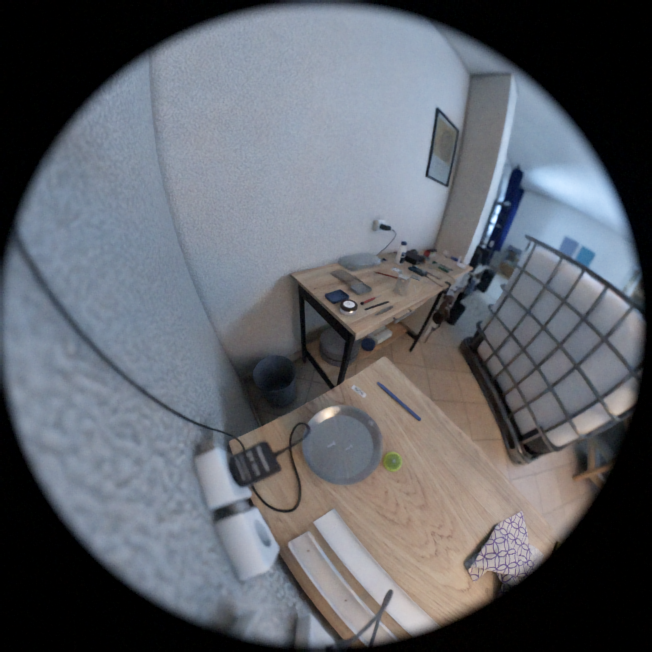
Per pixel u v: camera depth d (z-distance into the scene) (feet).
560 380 1.613
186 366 0.948
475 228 3.784
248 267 2.468
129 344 0.437
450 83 1.495
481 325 4.077
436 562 0.402
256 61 0.737
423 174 3.021
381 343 4.234
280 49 0.697
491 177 2.726
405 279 2.183
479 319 6.193
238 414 1.856
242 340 3.210
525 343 2.573
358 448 0.961
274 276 2.815
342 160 2.112
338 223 2.836
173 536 0.195
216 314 2.596
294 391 3.472
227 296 2.539
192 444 0.586
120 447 0.230
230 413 1.526
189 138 1.059
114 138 0.293
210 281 2.245
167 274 1.072
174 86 0.588
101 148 0.235
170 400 0.591
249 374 3.836
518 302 2.719
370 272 3.014
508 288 3.075
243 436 1.010
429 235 4.634
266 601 0.203
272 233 2.354
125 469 0.208
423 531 0.562
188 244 1.786
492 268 12.696
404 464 0.893
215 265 2.160
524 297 2.611
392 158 2.439
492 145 2.225
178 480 0.365
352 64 1.047
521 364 2.627
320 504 0.734
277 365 3.637
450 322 5.773
